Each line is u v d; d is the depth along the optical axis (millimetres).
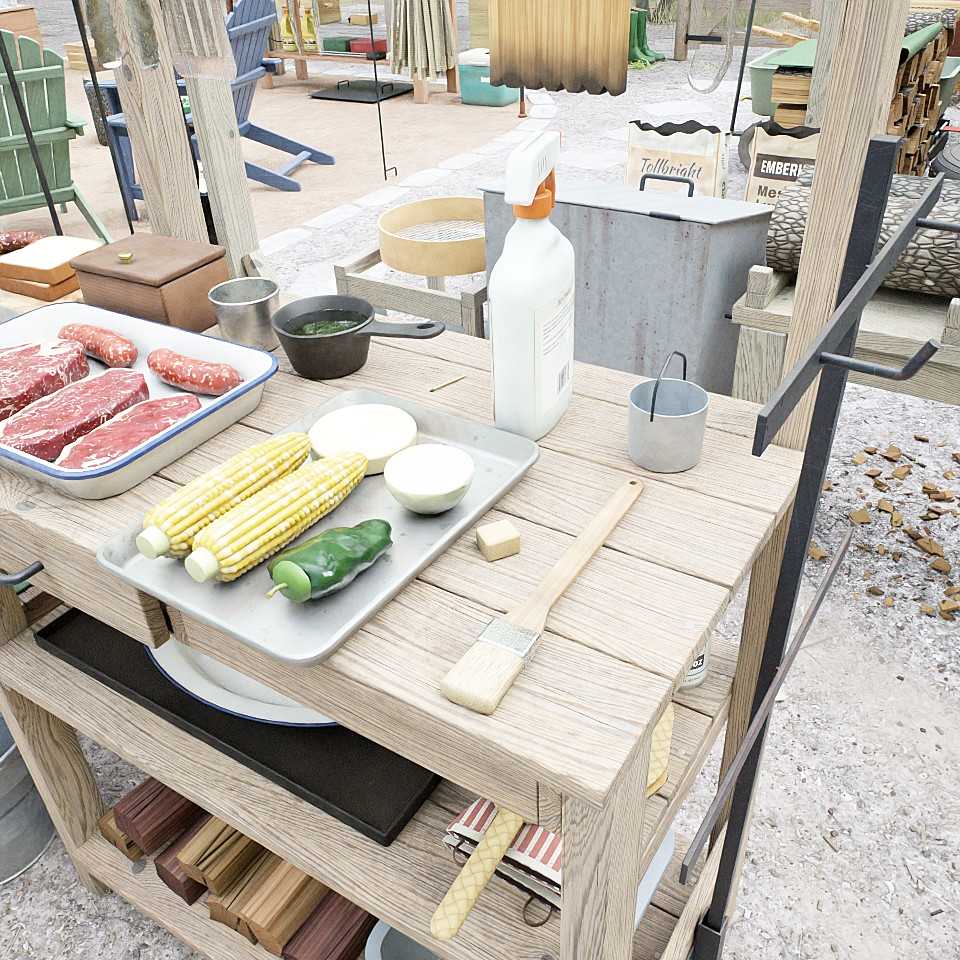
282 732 1024
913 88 3170
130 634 834
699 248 1732
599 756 577
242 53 4553
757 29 4977
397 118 5928
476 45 7489
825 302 787
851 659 1804
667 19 8292
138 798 1317
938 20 3269
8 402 946
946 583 1975
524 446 851
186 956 1360
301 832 921
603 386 984
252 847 1274
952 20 3446
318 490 767
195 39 941
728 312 1945
